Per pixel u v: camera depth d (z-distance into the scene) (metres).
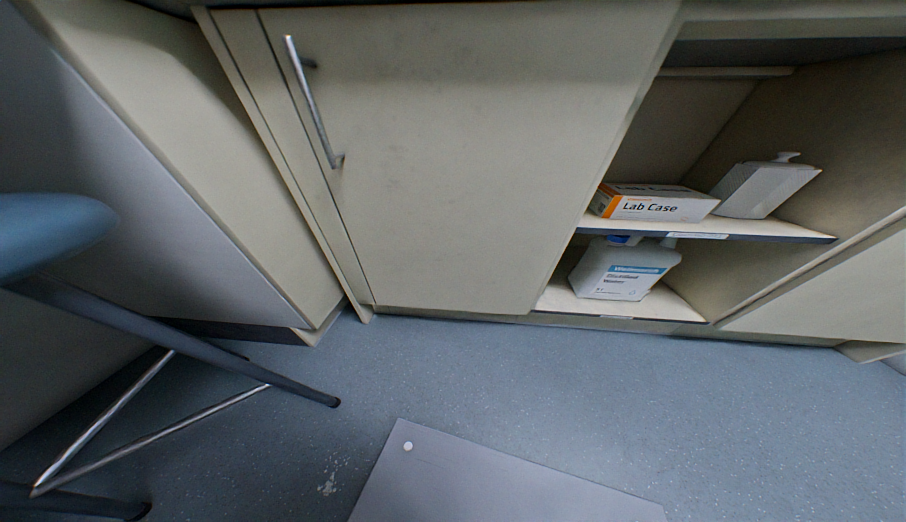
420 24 0.255
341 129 0.343
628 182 0.790
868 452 0.503
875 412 0.573
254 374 0.380
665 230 0.451
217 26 0.275
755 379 0.644
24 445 0.501
